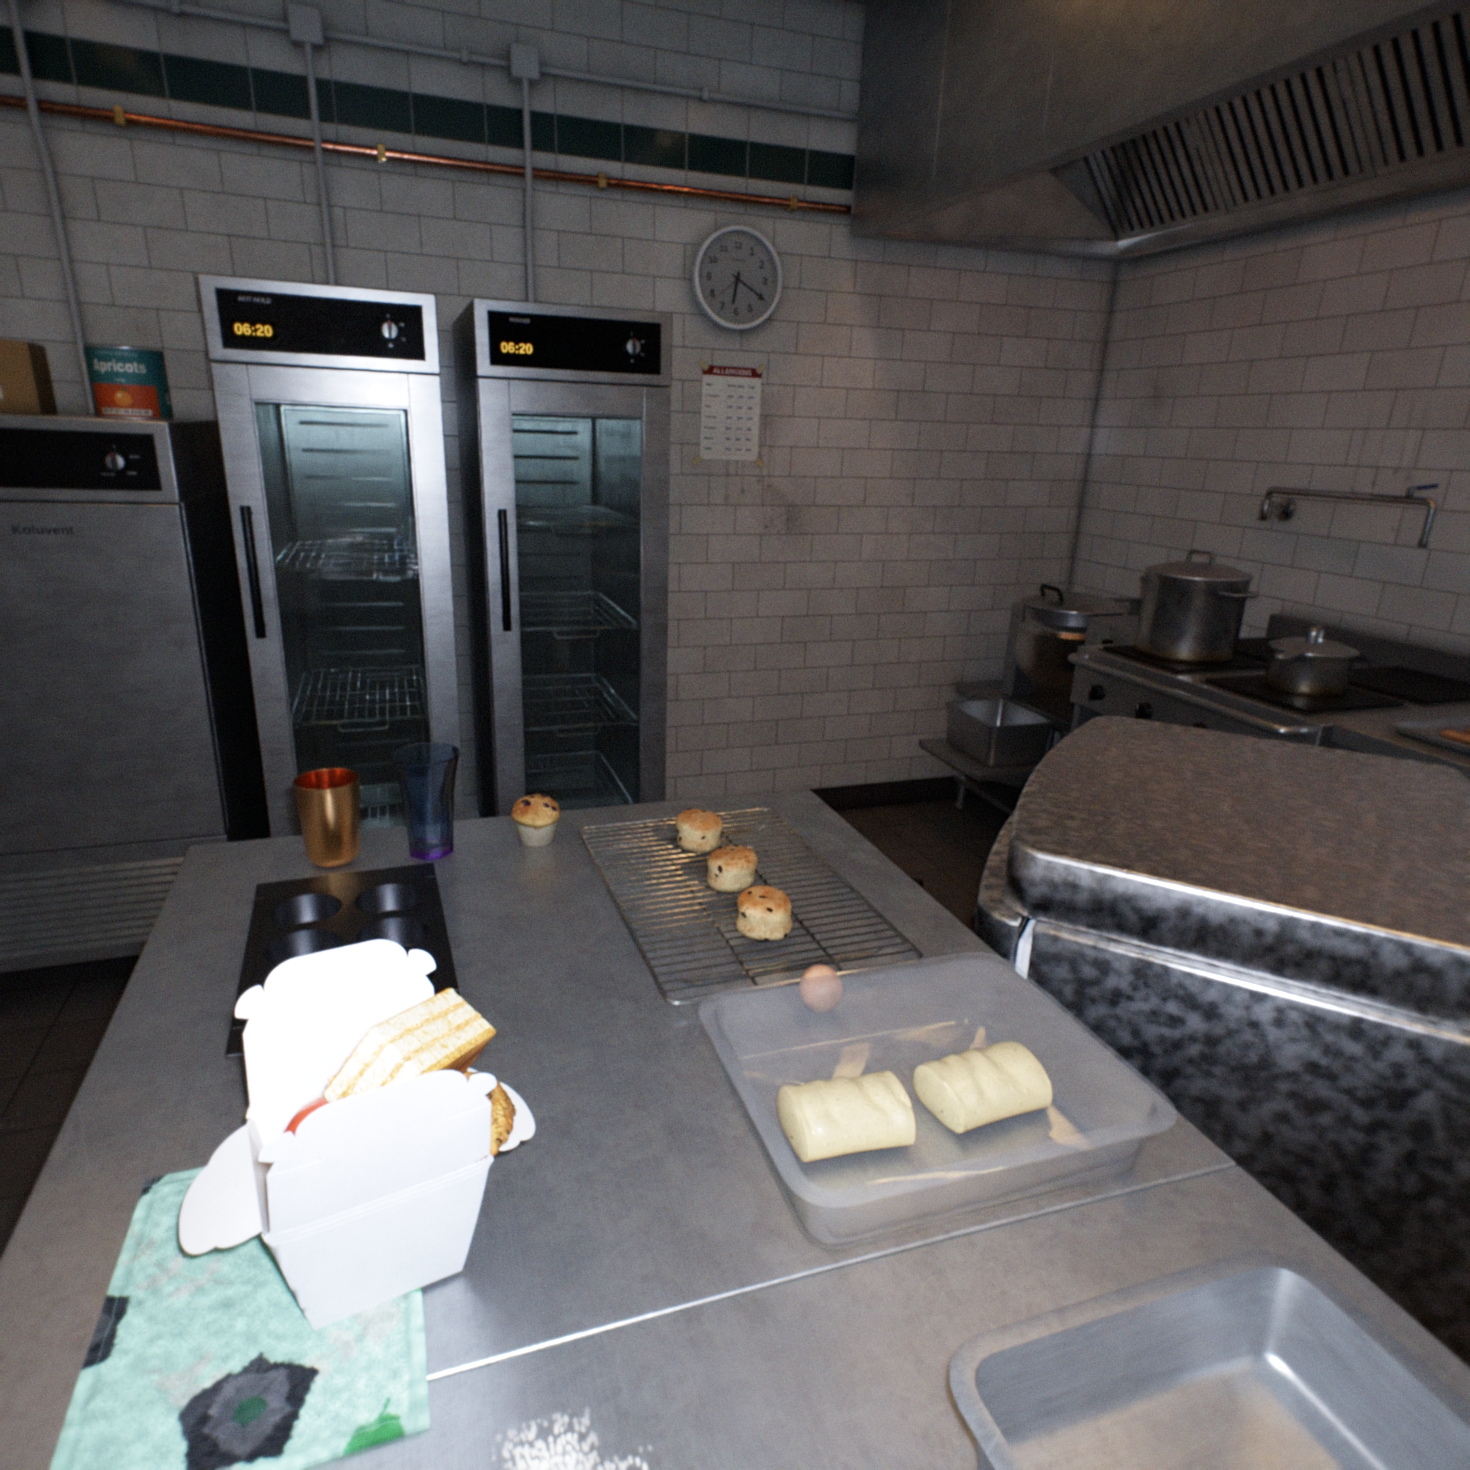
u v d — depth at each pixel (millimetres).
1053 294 3537
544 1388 593
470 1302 647
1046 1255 700
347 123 2707
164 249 2663
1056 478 3772
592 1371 604
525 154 2820
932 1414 586
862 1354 621
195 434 2409
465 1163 622
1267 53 1708
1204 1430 584
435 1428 569
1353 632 2757
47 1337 620
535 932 1108
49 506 2089
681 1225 713
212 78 2589
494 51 2769
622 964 1049
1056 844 1218
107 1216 709
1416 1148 1062
